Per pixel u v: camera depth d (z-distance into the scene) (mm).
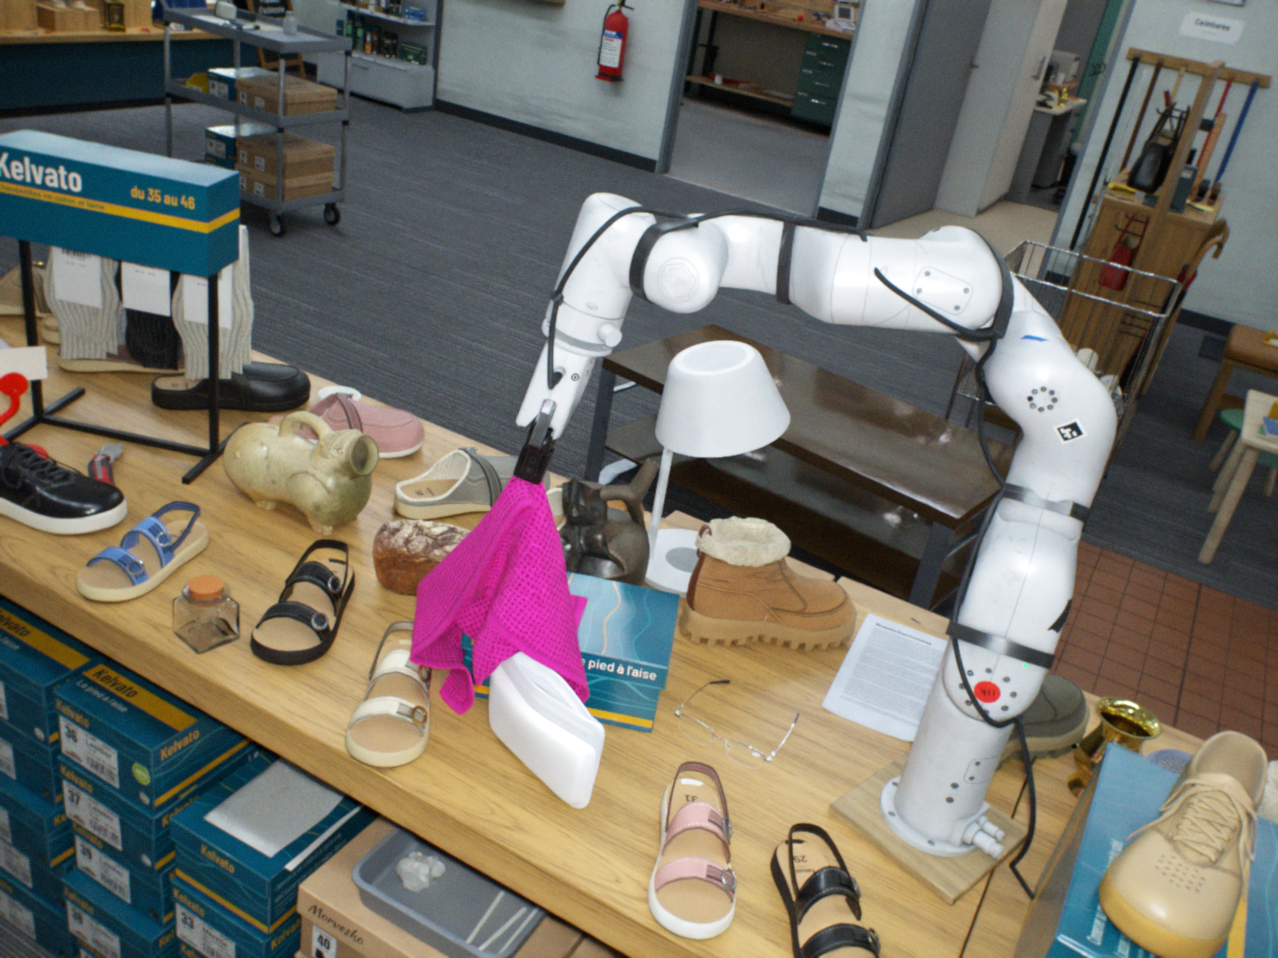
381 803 1310
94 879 1775
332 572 1592
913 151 7596
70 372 2053
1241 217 6374
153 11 5290
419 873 1485
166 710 1622
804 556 3534
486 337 4724
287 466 1693
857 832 1331
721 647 1625
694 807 1227
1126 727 1450
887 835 1321
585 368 1138
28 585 1515
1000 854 1287
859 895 1176
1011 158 8719
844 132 7267
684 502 3721
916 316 1065
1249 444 3713
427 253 5579
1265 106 6146
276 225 5393
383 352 4411
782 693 1552
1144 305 5003
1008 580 1090
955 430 3460
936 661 1681
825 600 1640
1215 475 4681
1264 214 6317
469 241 5865
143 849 1650
